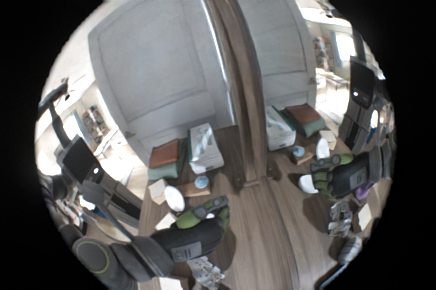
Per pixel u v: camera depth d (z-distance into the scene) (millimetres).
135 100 650
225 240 244
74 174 190
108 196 451
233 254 206
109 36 275
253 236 235
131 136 738
